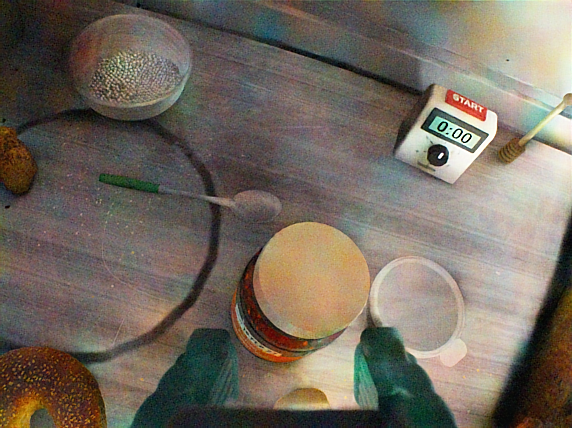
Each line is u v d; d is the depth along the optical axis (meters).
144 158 0.366
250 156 0.390
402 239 0.387
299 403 0.298
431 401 0.120
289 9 0.432
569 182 0.475
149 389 0.289
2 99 0.360
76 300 0.303
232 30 0.471
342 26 0.438
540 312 0.387
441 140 0.392
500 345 0.363
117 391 0.284
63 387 0.252
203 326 0.317
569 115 0.467
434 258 0.386
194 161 0.375
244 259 0.347
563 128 0.478
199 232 0.348
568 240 0.435
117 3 0.440
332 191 0.393
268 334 0.247
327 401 0.300
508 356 0.360
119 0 0.477
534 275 0.404
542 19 0.376
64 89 0.378
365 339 0.153
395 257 0.378
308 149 0.408
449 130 0.377
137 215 0.342
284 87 0.435
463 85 0.462
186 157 0.375
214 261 0.340
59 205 0.331
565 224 0.444
